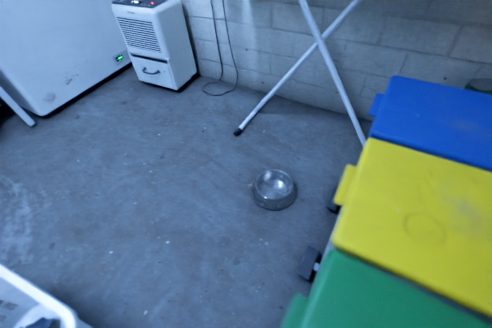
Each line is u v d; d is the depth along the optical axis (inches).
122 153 49.65
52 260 36.11
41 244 37.88
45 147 52.43
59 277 34.44
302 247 35.02
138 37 53.64
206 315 30.32
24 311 31.35
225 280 32.83
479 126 20.87
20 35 48.46
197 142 50.24
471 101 23.04
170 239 37.09
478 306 12.71
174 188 43.17
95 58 62.57
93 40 60.60
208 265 34.25
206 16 53.55
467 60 36.18
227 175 44.26
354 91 48.30
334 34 43.05
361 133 42.15
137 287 32.94
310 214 38.26
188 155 48.06
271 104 56.77
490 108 22.25
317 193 40.62
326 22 42.38
